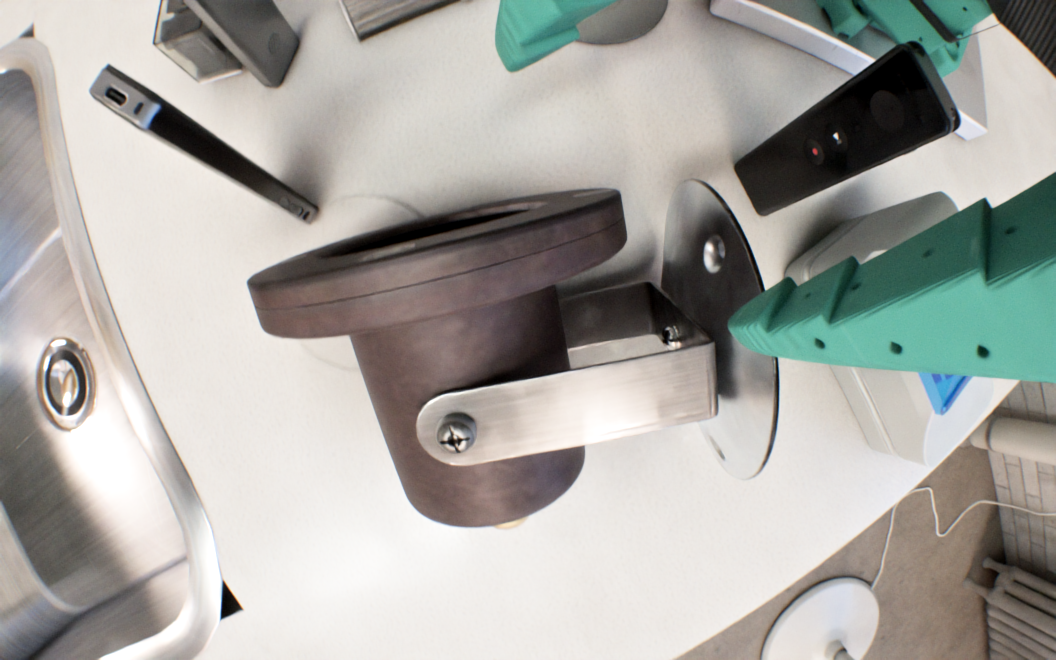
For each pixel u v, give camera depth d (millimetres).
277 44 158
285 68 171
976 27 195
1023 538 1091
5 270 306
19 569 310
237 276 174
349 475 178
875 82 99
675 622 186
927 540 1169
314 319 89
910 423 153
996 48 196
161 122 80
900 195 191
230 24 127
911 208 137
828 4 164
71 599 329
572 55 181
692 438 185
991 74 196
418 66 178
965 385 138
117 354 170
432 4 172
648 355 109
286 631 177
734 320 70
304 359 176
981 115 176
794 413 188
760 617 1136
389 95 177
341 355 177
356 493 178
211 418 174
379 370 116
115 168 170
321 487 177
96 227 169
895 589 1164
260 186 128
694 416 114
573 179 182
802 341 58
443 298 86
